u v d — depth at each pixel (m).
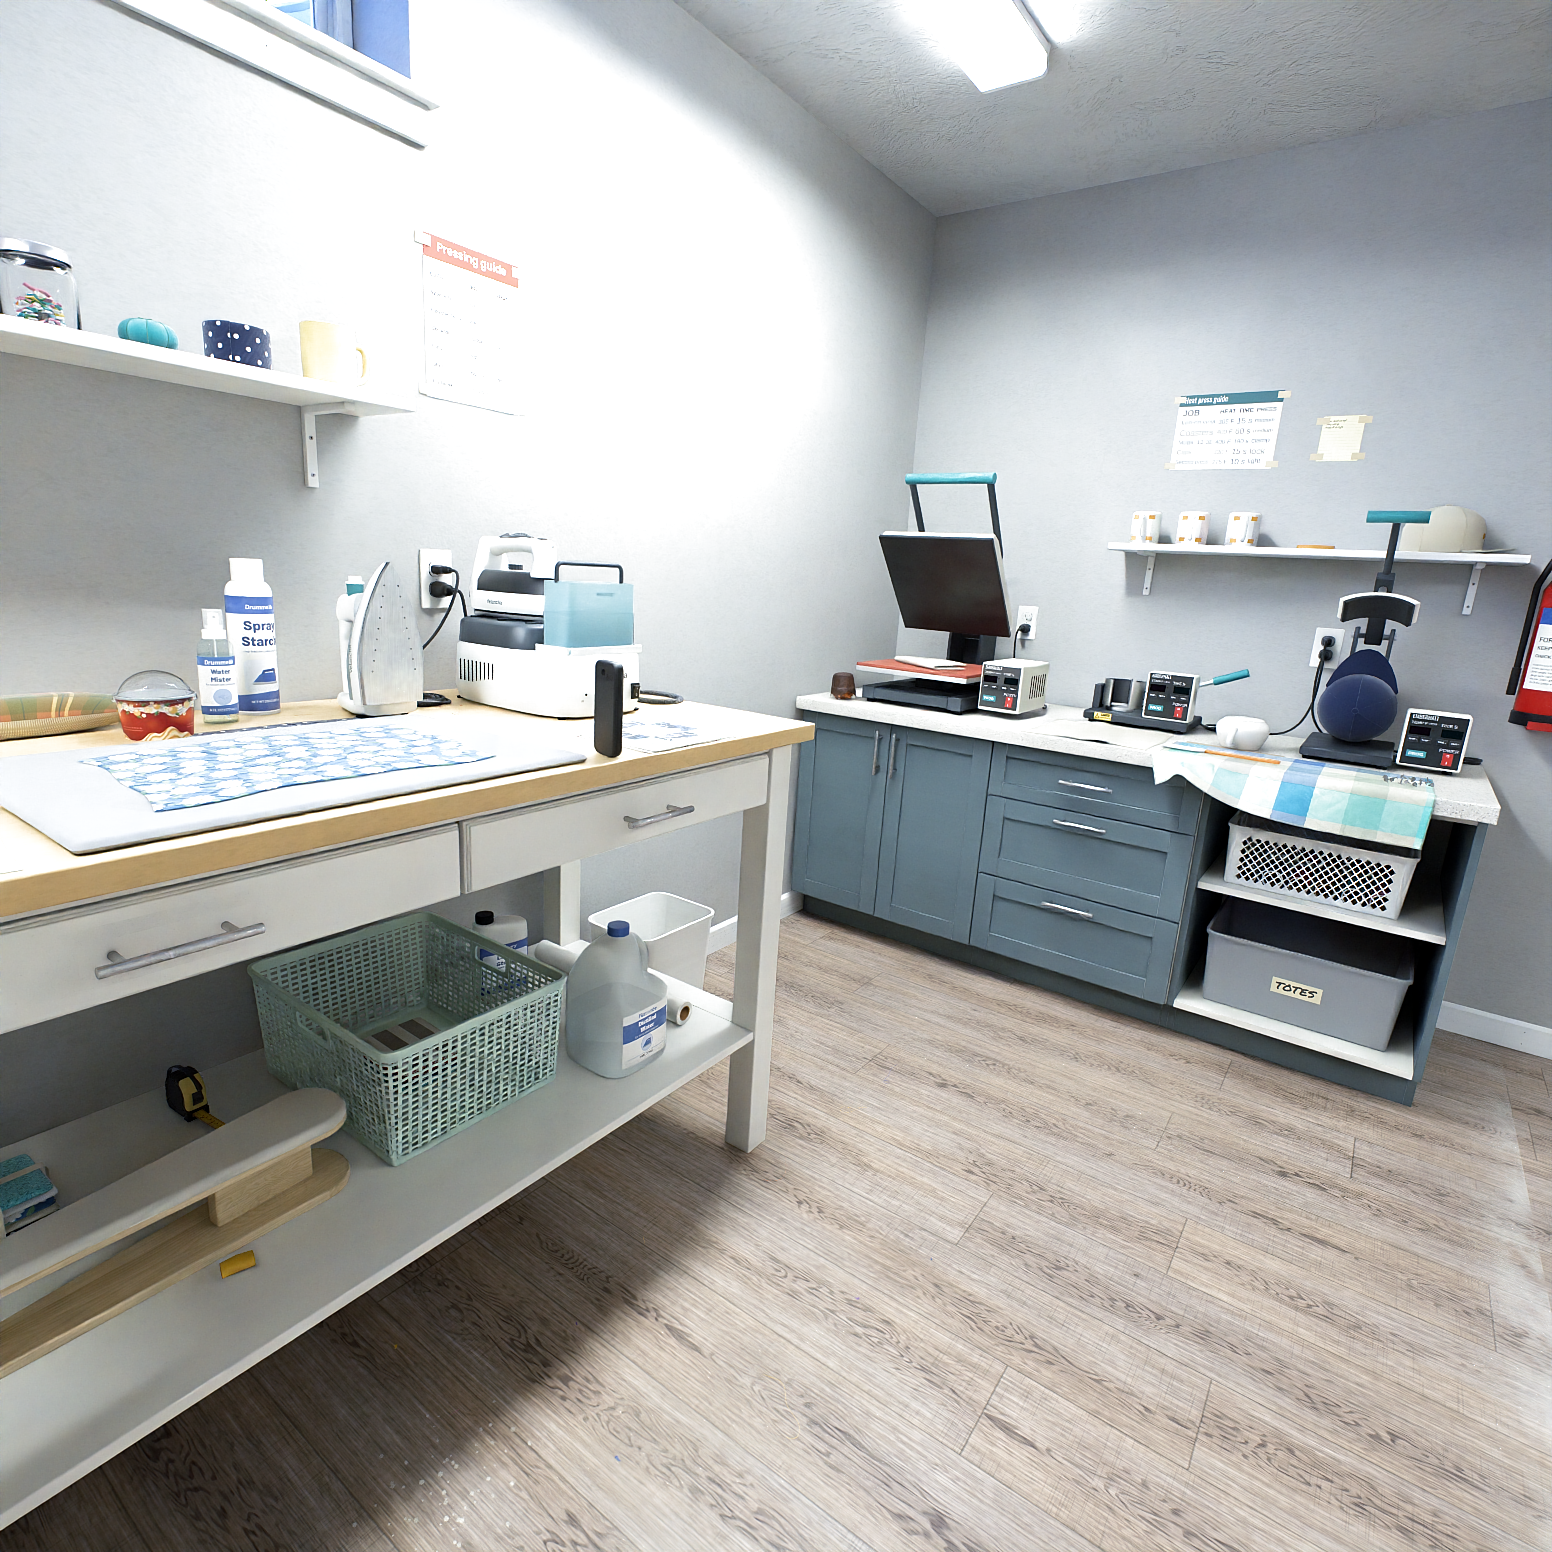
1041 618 3.030
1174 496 2.728
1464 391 2.290
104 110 1.206
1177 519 2.733
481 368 1.736
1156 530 2.665
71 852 0.768
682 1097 1.985
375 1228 1.182
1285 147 2.425
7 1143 1.335
